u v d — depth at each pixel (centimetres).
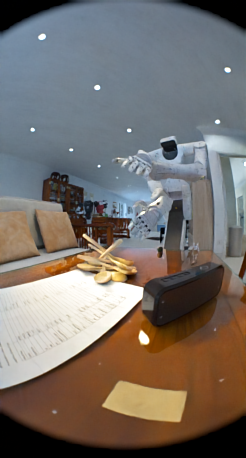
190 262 39.7
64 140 246.5
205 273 15.0
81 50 48.5
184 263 39.3
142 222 49.2
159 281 14.1
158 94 129.9
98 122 201.1
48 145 252.8
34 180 343.9
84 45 41.7
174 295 12.8
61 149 283.9
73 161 364.6
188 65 64.9
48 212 111.0
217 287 16.5
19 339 7.4
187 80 91.3
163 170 52.8
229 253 202.2
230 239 202.6
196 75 77.6
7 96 74.6
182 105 144.9
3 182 245.2
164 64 72.6
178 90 114.5
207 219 210.6
